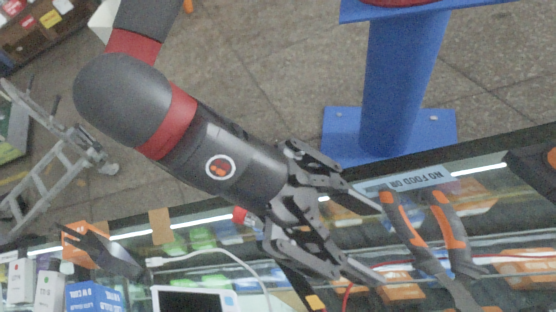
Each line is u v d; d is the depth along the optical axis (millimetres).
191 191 1538
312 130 1339
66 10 3073
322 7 1624
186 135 266
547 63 1005
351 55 1403
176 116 273
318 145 1294
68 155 2290
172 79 2033
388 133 1012
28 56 3565
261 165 264
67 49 3221
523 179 383
